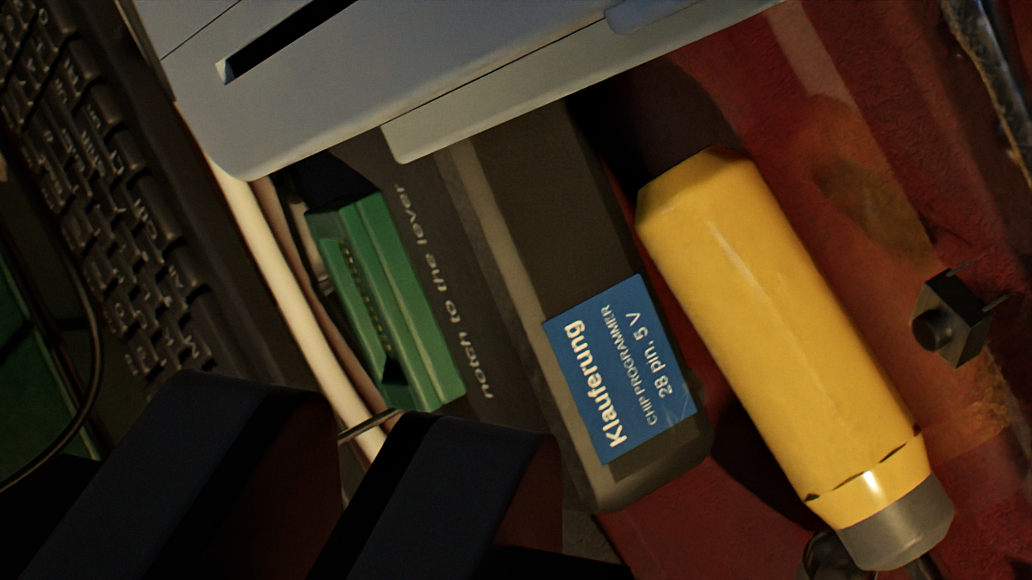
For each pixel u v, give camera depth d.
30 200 0.956
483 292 0.430
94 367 0.946
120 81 0.713
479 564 0.082
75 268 0.946
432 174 0.429
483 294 0.430
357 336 0.475
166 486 0.086
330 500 0.098
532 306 0.424
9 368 1.109
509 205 0.424
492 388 0.447
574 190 0.431
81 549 0.082
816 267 0.383
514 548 0.087
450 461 0.088
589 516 0.529
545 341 0.424
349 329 0.602
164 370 0.767
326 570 0.081
